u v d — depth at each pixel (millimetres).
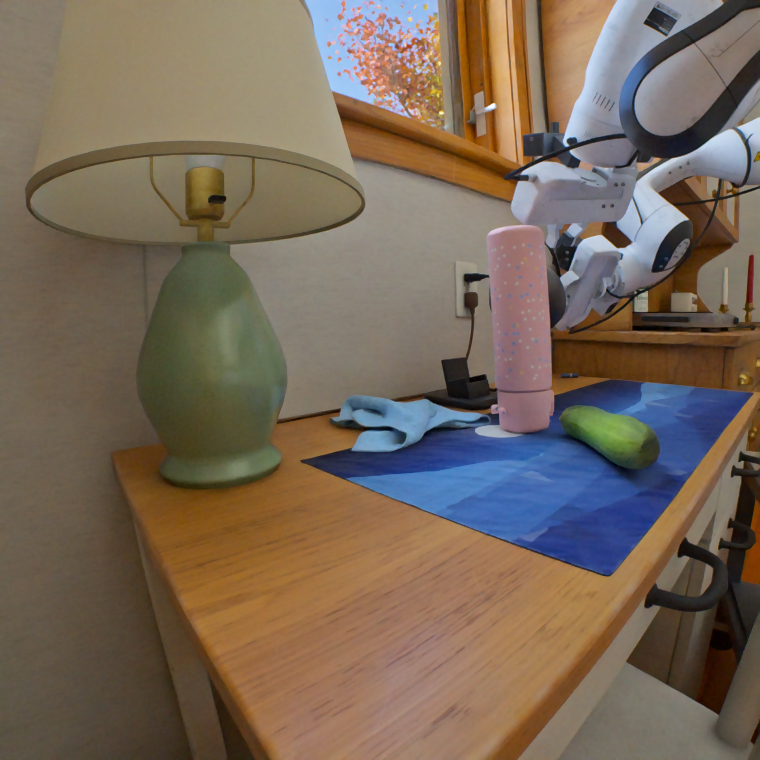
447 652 160
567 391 768
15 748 430
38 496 430
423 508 303
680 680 537
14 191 385
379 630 176
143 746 524
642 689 419
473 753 113
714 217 1196
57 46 391
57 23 389
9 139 377
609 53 377
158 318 338
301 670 152
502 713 127
